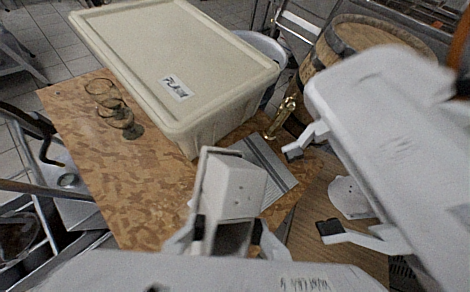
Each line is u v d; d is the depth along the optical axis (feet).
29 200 2.537
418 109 0.346
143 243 1.279
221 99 1.181
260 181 0.406
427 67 0.332
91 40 1.341
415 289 2.393
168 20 1.729
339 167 2.316
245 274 0.289
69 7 7.070
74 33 6.187
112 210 1.367
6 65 3.985
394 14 3.357
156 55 1.401
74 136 1.660
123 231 1.302
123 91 2.048
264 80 1.362
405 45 2.921
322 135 0.454
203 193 0.535
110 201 1.400
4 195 3.250
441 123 0.315
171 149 1.723
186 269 0.286
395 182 0.315
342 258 1.731
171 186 1.528
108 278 0.259
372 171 0.339
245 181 0.386
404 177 0.312
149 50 1.424
